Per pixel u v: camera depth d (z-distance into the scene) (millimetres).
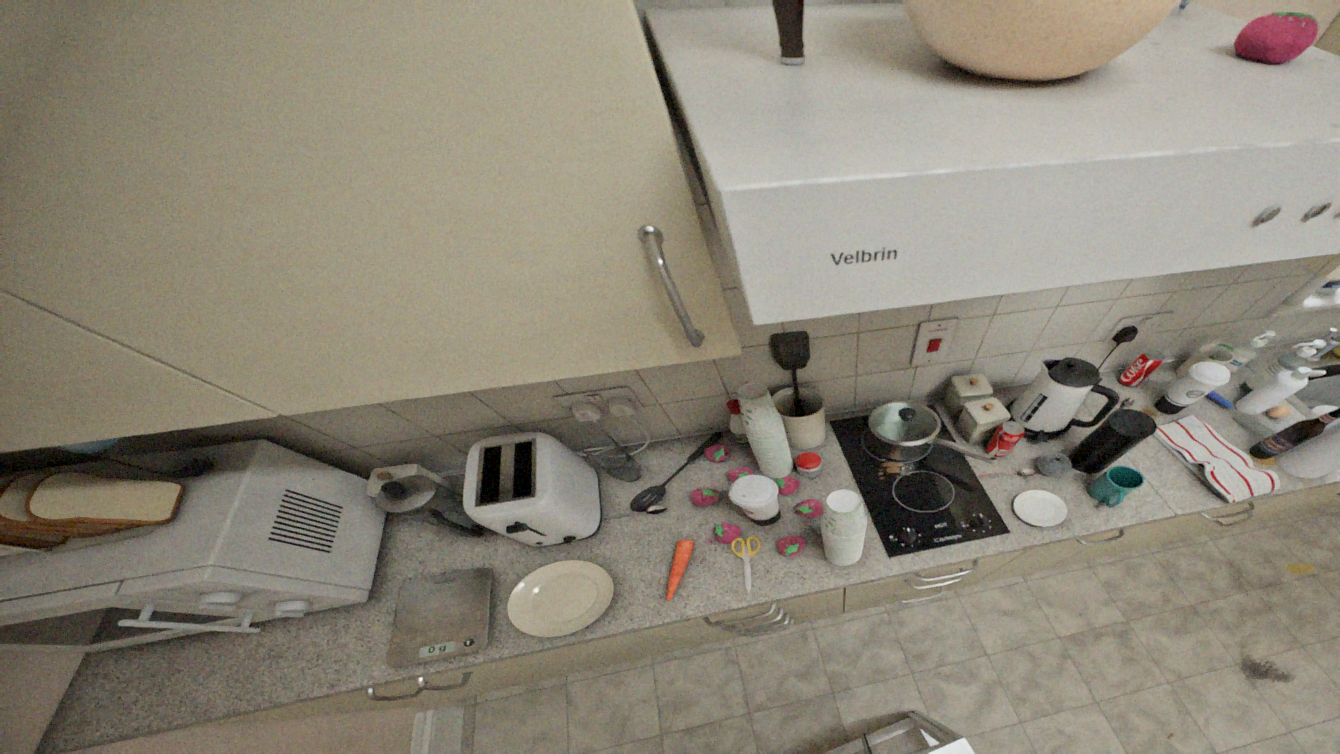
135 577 655
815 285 330
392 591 907
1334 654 1752
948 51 334
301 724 1120
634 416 1020
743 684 1638
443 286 388
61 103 246
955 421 1187
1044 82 354
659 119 312
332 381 454
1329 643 1774
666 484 1046
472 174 317
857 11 446
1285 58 386
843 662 1687
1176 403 1172
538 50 267
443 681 1072
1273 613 1833
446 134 294
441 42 256
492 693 1600
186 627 719
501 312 423
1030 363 1181
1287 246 406
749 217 271
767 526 1007
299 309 379
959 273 350
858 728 1572
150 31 230
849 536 757
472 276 385
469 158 308
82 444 627
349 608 886
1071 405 1040
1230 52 408
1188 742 1576
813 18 429
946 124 305
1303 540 2017
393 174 307
